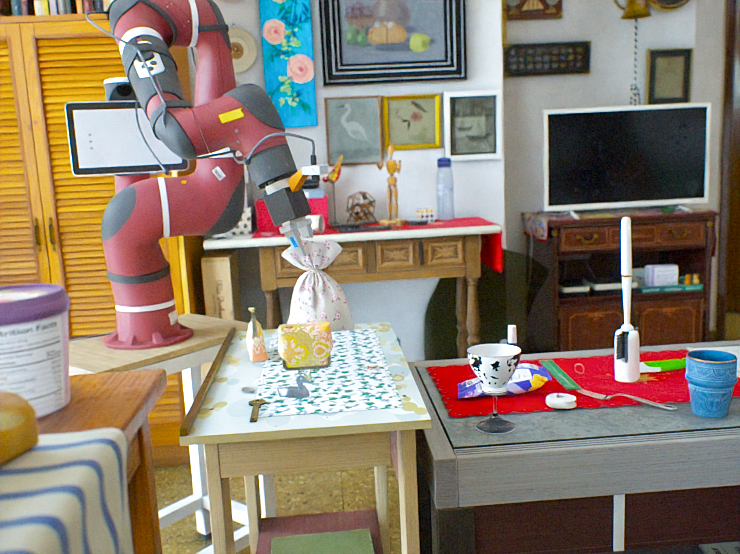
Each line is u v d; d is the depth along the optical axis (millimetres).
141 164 1661
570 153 3079
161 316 1693
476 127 2901
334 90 2850
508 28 3382
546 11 3362
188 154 1267
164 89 1307
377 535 1574
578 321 3129
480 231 2578
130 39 1404
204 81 1579
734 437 1167
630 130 3080
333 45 2794
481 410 1333
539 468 1152
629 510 1202
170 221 1591
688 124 3093
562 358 1631
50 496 507
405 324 3027
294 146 2875
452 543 1163
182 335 1716
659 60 3439
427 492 1660
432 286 3008
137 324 1673
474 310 2695
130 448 748
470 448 1172
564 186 3101
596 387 1430
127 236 1598
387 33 2817
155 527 811
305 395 1178
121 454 612
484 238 2852
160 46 1397
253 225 2800
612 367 1551
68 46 2354
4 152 2386
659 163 3112
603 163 3096
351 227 2658
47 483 530
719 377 1221
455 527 1159
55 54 2354
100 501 562
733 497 1211
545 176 3084
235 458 1125
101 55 2359
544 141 3060
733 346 1651
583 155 3084
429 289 3009
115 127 1632
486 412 1322
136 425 684
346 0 2783
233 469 1128
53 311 674
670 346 1690
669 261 3458
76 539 500
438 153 2919
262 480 1875
